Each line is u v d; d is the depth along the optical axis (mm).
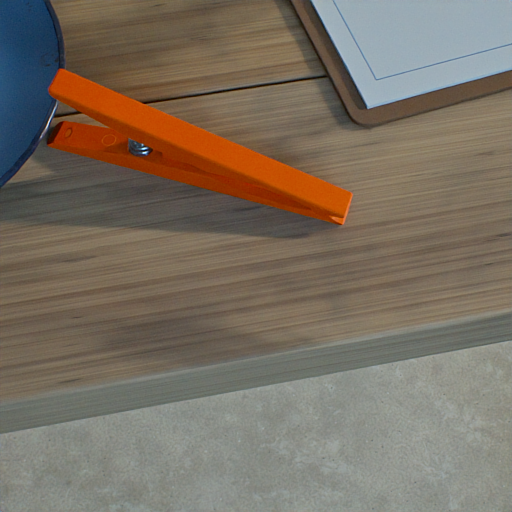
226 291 564
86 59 637
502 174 605
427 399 1379
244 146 610
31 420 550
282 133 615
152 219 585
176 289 564
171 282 566
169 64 637
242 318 557
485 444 1352
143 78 631
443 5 658
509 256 579
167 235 580
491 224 589
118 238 578
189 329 553
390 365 1401
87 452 1333
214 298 562
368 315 560
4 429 552
